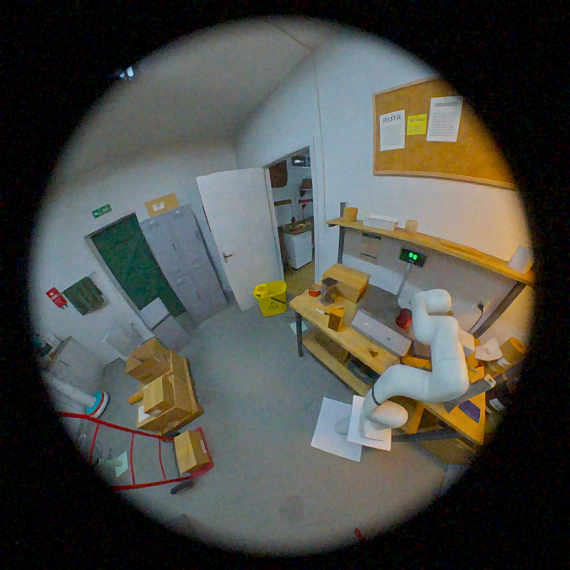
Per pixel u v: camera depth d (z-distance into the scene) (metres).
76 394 0.656
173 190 1.529
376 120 0.482
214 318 2.282
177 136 1.110
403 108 0.349
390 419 0.291
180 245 1.589
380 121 0.470
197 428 0.959
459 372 0.145
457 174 0.329
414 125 0.362
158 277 1.943
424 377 0.221
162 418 0.788
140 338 1.867
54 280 0.721
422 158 0.424
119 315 1.531
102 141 0.530
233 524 0.371
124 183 1.059
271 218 1.976
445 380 0.160
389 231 0.636
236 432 0.957
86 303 1.079
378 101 0.407
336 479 0.583
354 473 0.586
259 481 0.631
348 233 1.082
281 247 2.636
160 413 0.767
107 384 1.197
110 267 1.359
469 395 0.228
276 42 0.334
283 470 0.692
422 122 0.327
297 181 2.827
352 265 1.193
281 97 0.791
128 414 0.943
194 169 1.580
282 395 1.223
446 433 0.295
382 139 0.524
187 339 1.847
